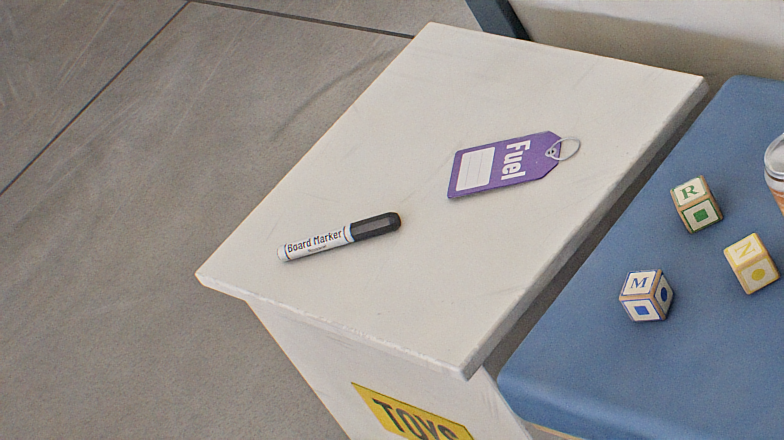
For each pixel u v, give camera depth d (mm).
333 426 2654
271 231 2221
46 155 3414
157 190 3208
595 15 2330
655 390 1823
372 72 3207
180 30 3535
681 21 2239
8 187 3389
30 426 2905
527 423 2034
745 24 2174
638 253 1962
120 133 3372
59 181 3340
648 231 1979
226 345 2862
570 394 1864
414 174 2193
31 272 3183
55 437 2865
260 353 2819
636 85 2151
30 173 3393
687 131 2068
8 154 3465
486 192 2122
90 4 3730
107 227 3189
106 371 2927
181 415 2791
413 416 2203
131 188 3241
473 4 2441
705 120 2065
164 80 3437
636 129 2098
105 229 3187
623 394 1835
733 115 2053
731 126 2042
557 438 2069
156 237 3117
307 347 2254
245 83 3331
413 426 2228
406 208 2156
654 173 2042
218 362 2842
